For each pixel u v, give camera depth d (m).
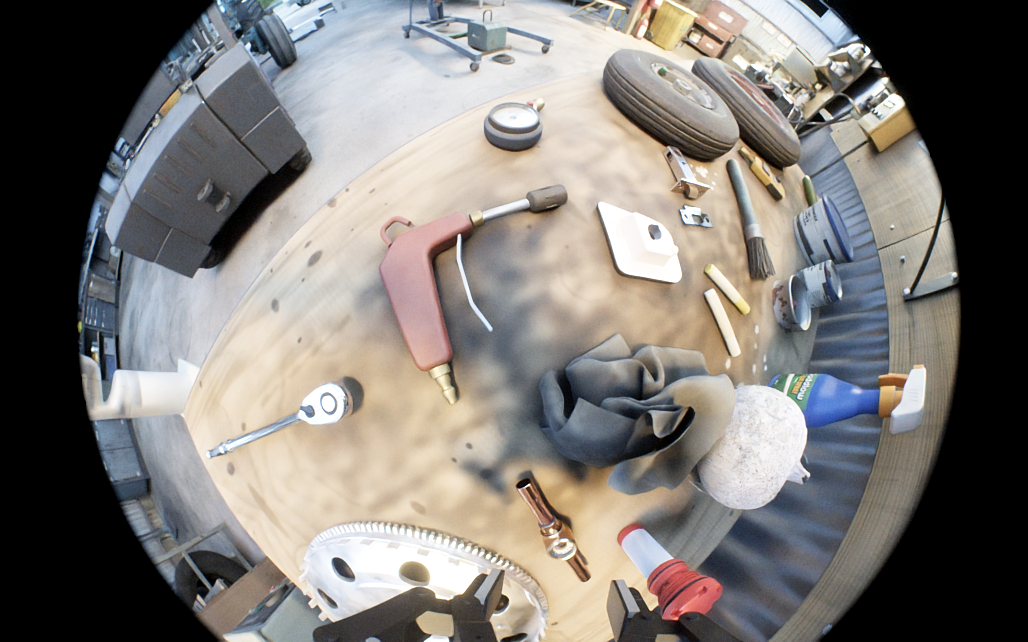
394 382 0.183
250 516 0.125
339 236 0.198
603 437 0.139
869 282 0.214
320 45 1.459
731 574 0.170
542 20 1.839
